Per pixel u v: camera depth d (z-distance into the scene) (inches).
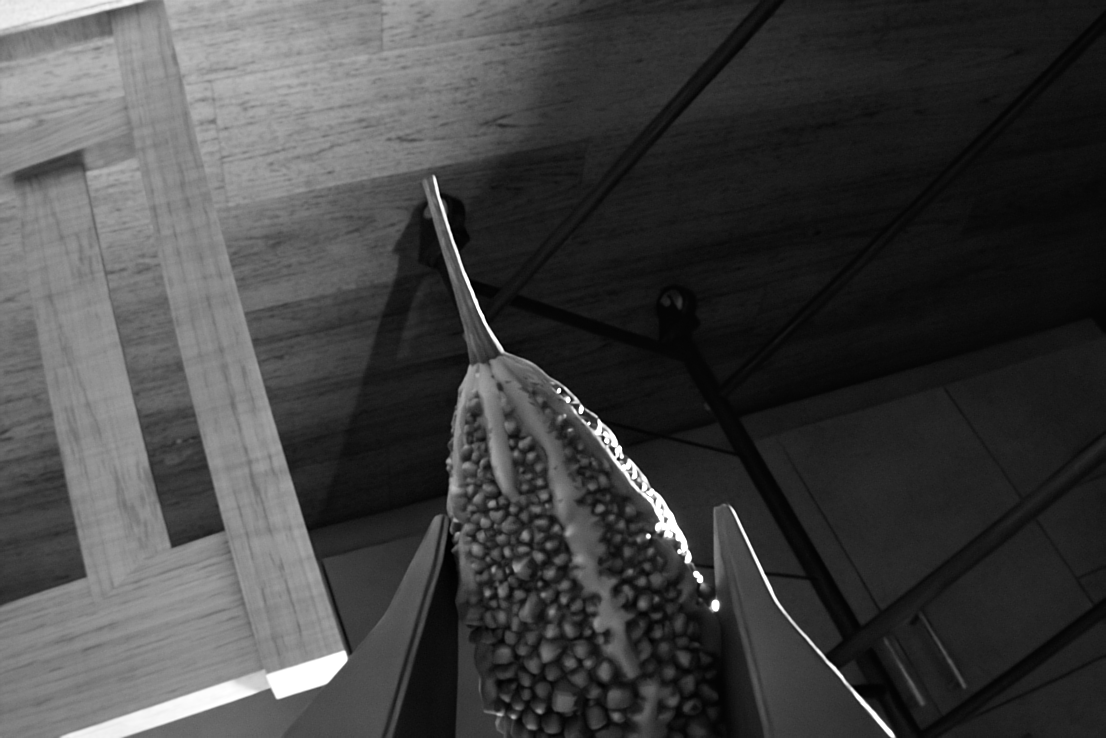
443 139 56.61
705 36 57.83
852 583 75.83
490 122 56.93
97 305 22.53
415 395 71.00
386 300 63.71
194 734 64.61
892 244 78.26
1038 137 75.33
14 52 26.63
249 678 18.49
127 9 26.45
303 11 48.14
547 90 56.73
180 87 25.10
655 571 7.48
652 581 7.43
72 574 71.37
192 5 45.80
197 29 46.74
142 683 18.33
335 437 71.12
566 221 51.87
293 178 54.83
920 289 84.09
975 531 79.46
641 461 83.98
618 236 67.01
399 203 58.70
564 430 7.41
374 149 55.42
